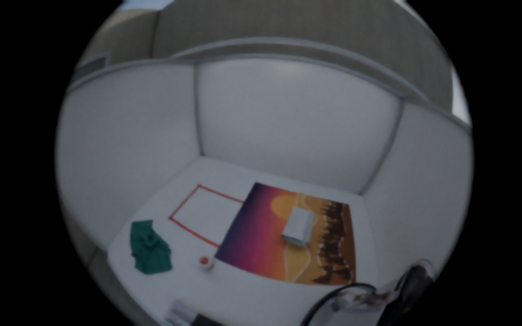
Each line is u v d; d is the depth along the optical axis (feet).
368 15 1.001
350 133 2.188
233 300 0.936
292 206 2.393
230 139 3.065
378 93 1.618
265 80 2.193
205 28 2.294
